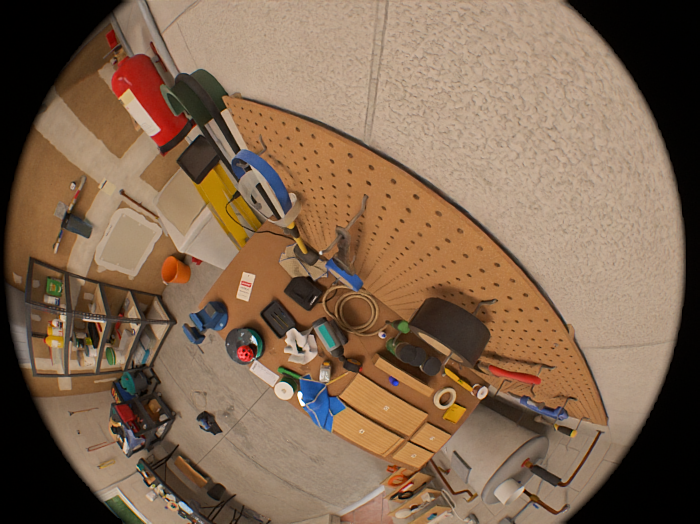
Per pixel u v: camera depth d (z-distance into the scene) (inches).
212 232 45.78
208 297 33.53
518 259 5.90
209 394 57.43
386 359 31.11
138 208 39.57
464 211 6.52
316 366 30.79
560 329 4.70
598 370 3.43
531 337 6.93
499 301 7.35
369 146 7.19
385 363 27.77
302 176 11.50
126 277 44.97
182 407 54.01
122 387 37.06
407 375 27.18
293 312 33.16
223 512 28.47
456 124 4.03
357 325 32.67
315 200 13.50
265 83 6.74
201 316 28.53
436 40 2.20
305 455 52.03
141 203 39.71
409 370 30.50
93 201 21.65
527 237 4.89
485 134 3.63
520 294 5.83
